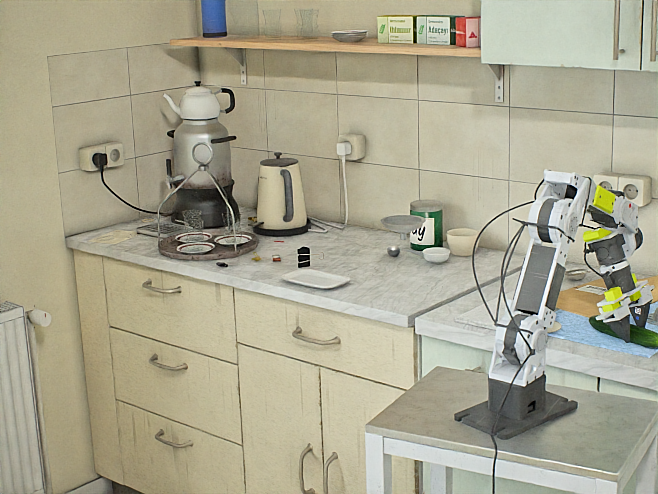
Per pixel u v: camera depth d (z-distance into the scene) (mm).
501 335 1973
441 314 2489
